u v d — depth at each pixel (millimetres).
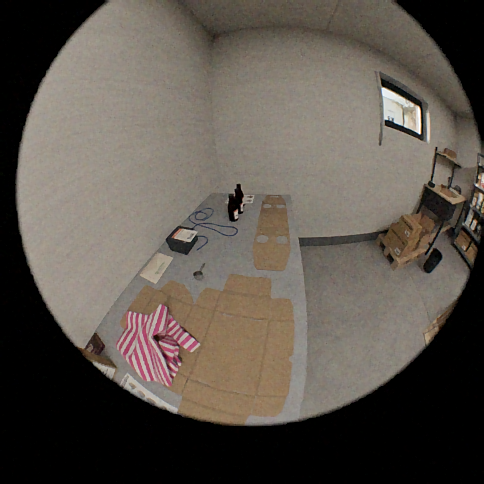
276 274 443
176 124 678
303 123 1045
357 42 513
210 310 305
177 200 744
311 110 985
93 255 200
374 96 752
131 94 325
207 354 159
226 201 1045
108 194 306
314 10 322
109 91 215
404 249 724
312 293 925
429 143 620
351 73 730
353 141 998
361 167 1066
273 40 749
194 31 515
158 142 560
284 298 344
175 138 690
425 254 601
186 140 801
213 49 853
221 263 504
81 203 187
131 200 420
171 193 690
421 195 910
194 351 160
